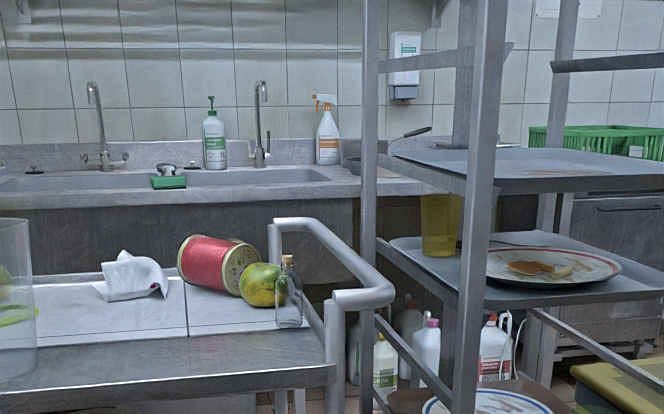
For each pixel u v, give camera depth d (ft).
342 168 8.818
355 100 9.237
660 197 8.554
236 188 7.083
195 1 8.408
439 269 3.679
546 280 3.371
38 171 8.496
